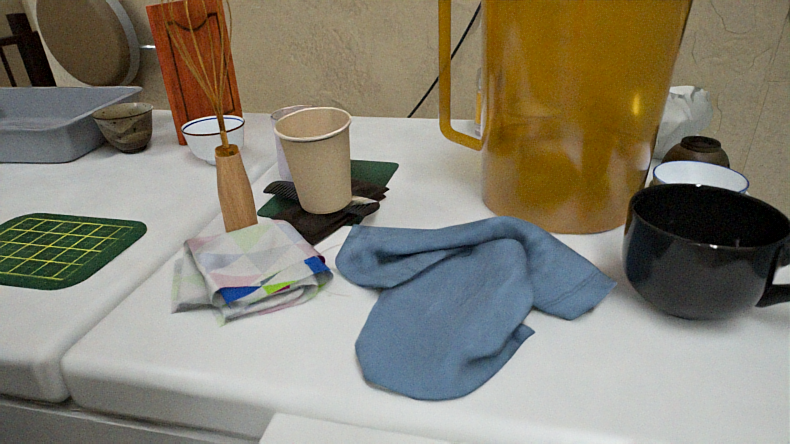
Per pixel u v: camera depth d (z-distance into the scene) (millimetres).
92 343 415
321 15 1065
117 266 515
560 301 414
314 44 1097
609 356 380
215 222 589
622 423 328
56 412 440
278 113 647
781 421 326
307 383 368
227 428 389
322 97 1149
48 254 535
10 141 756
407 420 344
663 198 447
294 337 412
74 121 754
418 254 483
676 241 367
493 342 366
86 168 752
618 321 414
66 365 402
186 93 805
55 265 515
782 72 932
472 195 625
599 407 340
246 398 370
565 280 422
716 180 545
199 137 702
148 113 780
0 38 1602
